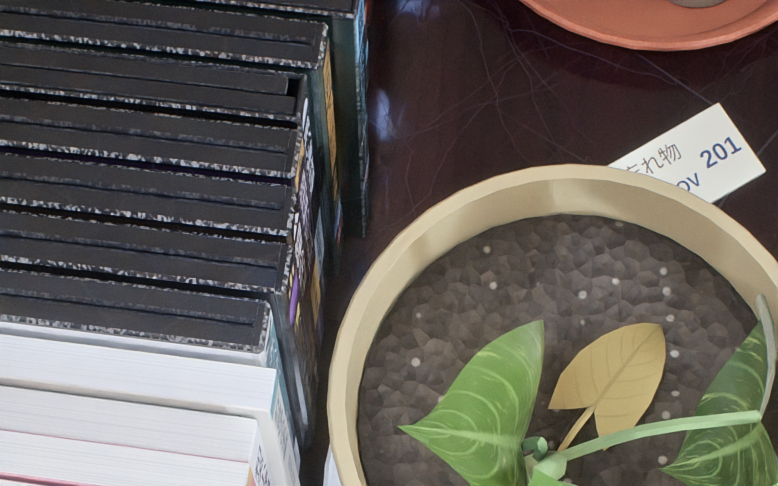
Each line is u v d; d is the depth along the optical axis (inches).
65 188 21.73
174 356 21.64
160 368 21.61
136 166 22.02
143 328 21.38
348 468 22.80
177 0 22.26
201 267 21.51
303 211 23.30
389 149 29.68
